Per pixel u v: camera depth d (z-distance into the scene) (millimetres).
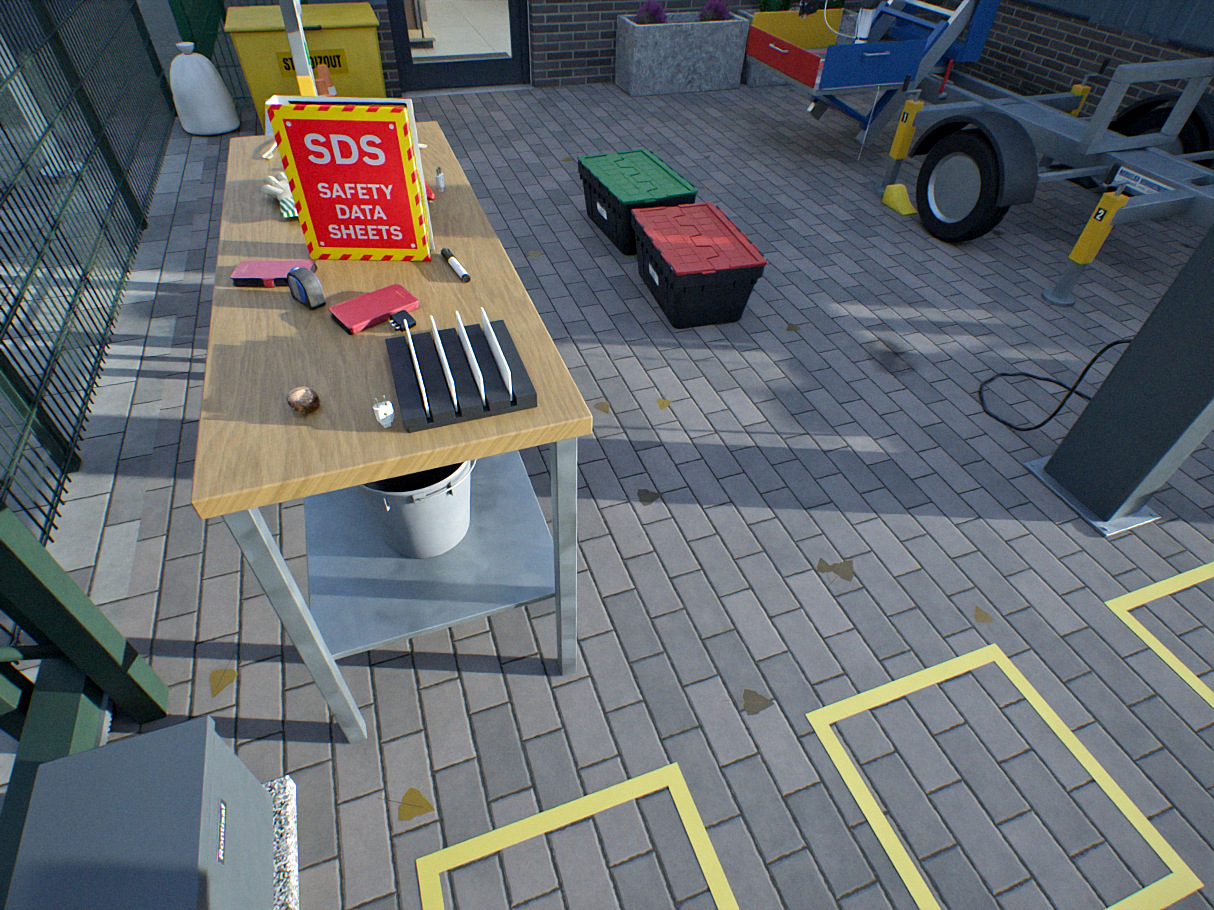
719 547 2013
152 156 3716
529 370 1174
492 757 1546
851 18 5399
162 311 2843
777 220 3679
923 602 1892
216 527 2010
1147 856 1438
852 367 2703
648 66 5102
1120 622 1864
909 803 1501
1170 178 3015
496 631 1784
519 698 1651
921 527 2095
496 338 1190
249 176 1742
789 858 1414
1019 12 5383
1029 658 1774
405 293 1310
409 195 1342
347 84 4290
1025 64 5429
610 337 2805
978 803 1506
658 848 1420
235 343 1205
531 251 3328
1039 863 1422
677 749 1573
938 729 1627
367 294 1300
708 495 2167
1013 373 2687
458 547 1585
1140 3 4581
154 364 2577
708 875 1386
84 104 2968
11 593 1204
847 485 2219
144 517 2029
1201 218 2925
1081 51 5006
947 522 2114
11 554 1154
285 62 4094
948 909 1356
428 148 1924
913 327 2933
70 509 2043
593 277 3164
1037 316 3032
